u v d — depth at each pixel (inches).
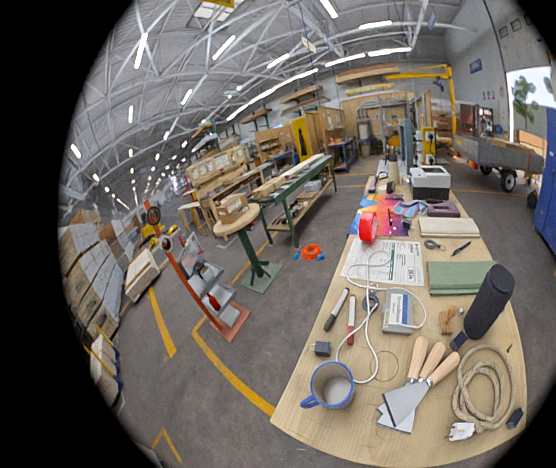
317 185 125.79
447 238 21.58
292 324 53.69
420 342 10.56
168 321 54.60
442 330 11.16
